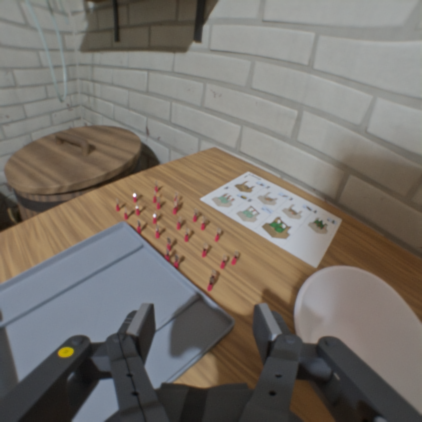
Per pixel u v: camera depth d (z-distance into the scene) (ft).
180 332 0.716
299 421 0.180
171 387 0.232
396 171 1.079
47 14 2.620
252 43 1.333
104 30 2.364
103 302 0.760
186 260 0.971
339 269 0.744
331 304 0.762
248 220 1.211
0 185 3.222
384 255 1.096
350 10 0.912
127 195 1.276
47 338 0.611
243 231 1.146
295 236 1.151
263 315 0.402
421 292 0.905
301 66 1.213
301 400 0.562
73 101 3.543
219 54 1.549
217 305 0.772
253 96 1.534
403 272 1.003
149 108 2.368
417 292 0.904
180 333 0.713
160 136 2.429
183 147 2.254
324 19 0.994
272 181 1.560
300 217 1.278
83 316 0.702
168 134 2.327
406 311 0.616
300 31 1.104
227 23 1.377
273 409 0.176
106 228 1.061
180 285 0.862
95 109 3.290
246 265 0.982
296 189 1.517
